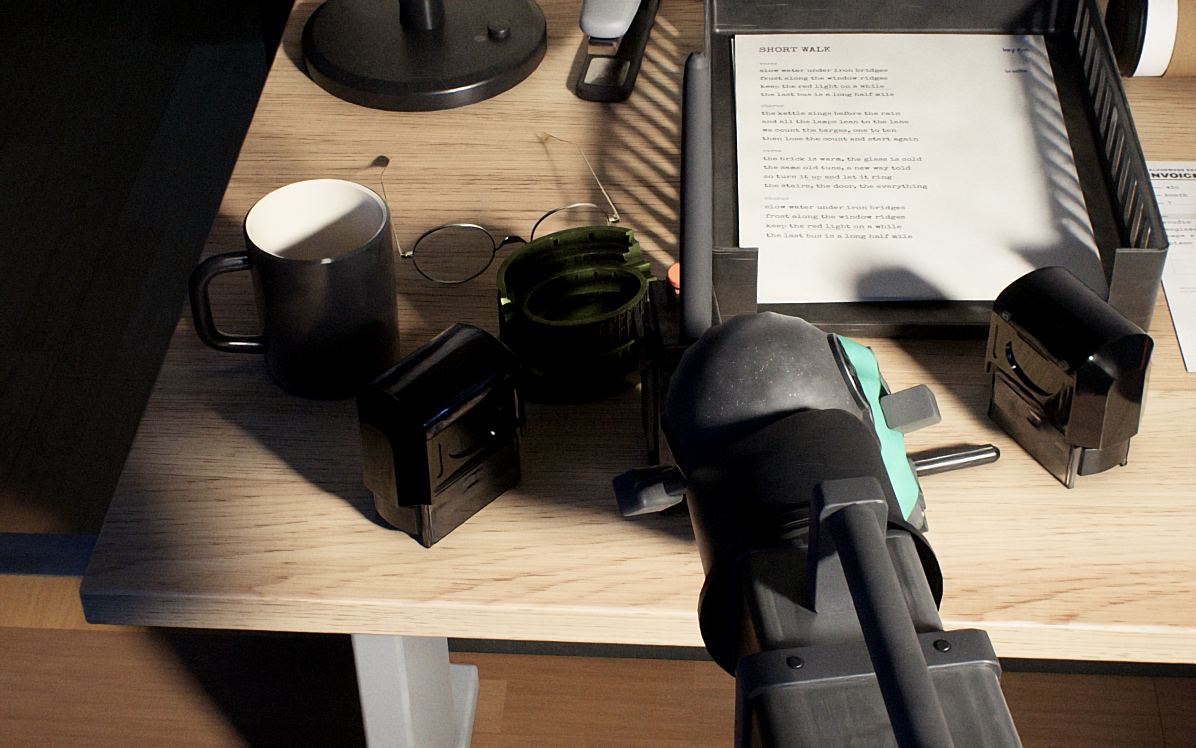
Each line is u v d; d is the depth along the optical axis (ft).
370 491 3.693
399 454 3.437
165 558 3.577
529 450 3.766
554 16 4.950
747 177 4.368
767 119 4.537
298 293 3.727
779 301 4.056
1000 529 3.578
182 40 9.749
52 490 7.375
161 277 8.327
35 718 6.559
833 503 2.132
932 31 4.814
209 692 6.625
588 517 3.628
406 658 5.336
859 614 2.041
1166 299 4.055
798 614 2.223
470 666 6.504
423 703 5.639
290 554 3.576
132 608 3.538
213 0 10.031
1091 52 4.522
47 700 6.616
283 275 3.710
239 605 3.514
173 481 3.727
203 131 9.141
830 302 4.054
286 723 6.518
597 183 4.410
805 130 4.500
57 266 8.403
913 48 4.746
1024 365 3.623
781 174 4.374
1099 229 4.215
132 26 9.863
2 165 8.980
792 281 4.090
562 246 3.920
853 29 4.822
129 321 8.112
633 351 3.889
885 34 4.795
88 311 8.168
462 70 4.657
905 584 2.253
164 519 3.651
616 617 3.466
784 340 2.551
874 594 2.036
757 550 2.297
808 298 4.060
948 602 3.449
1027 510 3.612
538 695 6.581
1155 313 4.023
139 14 9.948
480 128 4.585
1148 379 3.574
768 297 4.066
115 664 6.728
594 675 6.640
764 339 2.551
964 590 3.469
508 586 3.504
